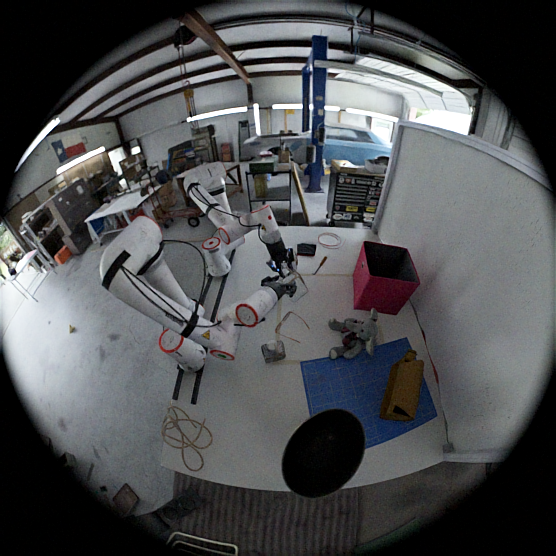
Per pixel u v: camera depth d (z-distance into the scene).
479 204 0.458
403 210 1.048
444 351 0.665
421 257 0.909
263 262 1.261
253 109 5.017
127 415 1.219
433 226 0.776
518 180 0.251
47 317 1.899
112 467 0.812
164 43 1.347
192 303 0.727
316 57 1.955
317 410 0.662
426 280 0.855
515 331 0.309
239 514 0.748
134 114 4.647
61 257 2.905
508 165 0.271
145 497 0.707
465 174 0.491
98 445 0.918
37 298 2.212
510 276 0.344
